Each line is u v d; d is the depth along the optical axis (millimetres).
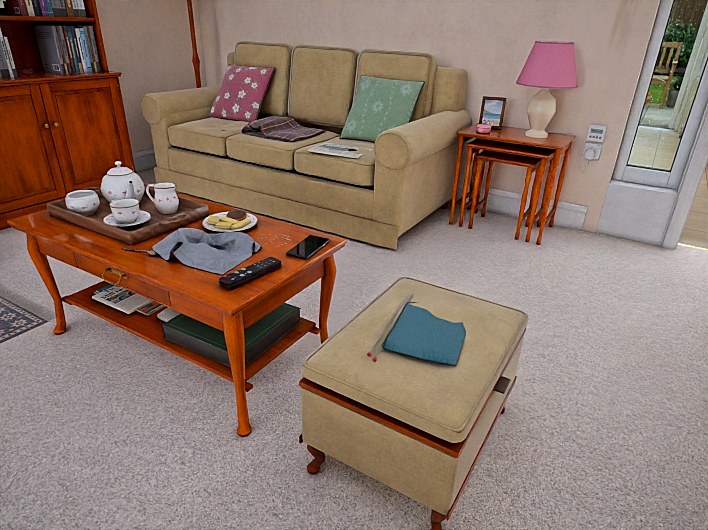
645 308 2108
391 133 2272
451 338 1204
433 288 1461
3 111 2502
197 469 1293
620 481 1301
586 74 2592
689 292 2249
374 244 2563
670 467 1348
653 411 1543
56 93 2699
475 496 1246
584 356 1788
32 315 1908
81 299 1757
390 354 1172
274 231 1590
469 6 2761
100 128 2958
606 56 2515
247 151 2782
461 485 1115
